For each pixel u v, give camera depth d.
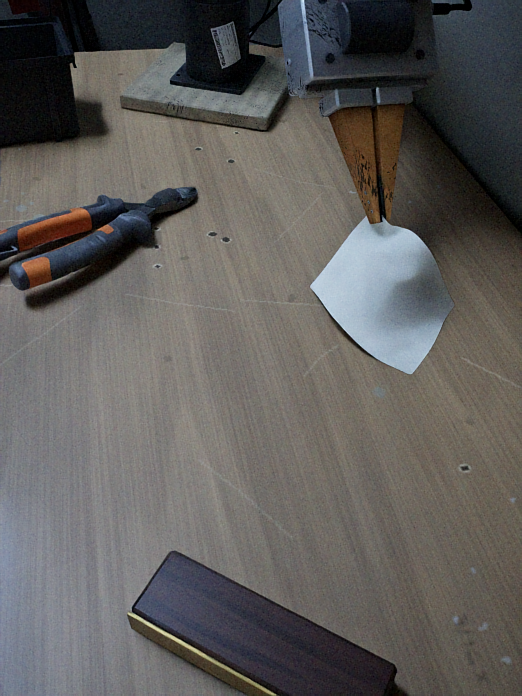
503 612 0.342
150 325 0.484
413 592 0.347
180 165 0.647
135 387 0.441
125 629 0.328
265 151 0.673
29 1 1.228
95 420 0.420
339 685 0.295
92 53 0.833
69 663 0.316
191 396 0.437
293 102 0.755
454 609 0.342
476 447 0.416
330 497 0.387
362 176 0.479
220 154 0.665
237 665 0.300
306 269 0.538
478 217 0.601
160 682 0.312
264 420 0.425
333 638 0.309
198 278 0.525
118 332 0.478
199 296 0.509
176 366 0.456
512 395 0.449
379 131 0.477
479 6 0.631
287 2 0.462
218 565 0.354
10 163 0.638
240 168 0.647
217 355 0.465
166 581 0.326
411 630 0.333
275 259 0.546
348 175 0.645
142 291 0.511
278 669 0.299
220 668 0.301
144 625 0.314
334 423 0.426
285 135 0.698
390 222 0.590
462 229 0.587
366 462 0.405
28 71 0.620
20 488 0.383
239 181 0.630
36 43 0.694
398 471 0.401
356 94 0.465
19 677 0.311
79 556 0.355
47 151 0.656
